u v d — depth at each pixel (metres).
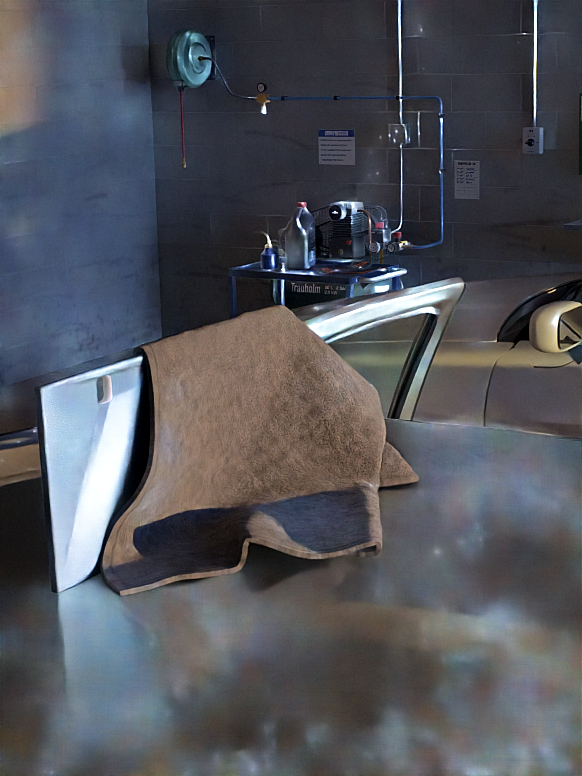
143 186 9.617
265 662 0.993
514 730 0.913
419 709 0.933
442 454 1.498
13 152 8.563
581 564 1.166
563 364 4.319
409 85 8.697
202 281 9.683
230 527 1.194
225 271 9.581
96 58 9.111
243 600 1.092
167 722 0.921
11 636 1.050
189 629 1.046
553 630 1.045
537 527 1.247
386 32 8.704
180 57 8.990
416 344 3.166
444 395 4.498
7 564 1.189
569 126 8.270
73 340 9.162
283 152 9.200
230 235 9.509
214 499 1.254
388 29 8.694
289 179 9.216
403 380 3.197
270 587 1.114
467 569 1.147
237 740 0.899
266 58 9.131
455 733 0.907
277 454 1.299
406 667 0.985
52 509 1.105
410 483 1.376
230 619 1.060
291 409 1.317
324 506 1.260
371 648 1.011
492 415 4.422
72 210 9.047
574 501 1.326
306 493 1.285
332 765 0.872
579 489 1.366
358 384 1.358
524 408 4.372
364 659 0.995
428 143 8.710
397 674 0.976
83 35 8.991
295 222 7.099
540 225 8.468
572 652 1.014
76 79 8.972
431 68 8.609
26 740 0.908
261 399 1.300
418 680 0.968
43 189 8.808
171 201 9.683
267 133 9.230
